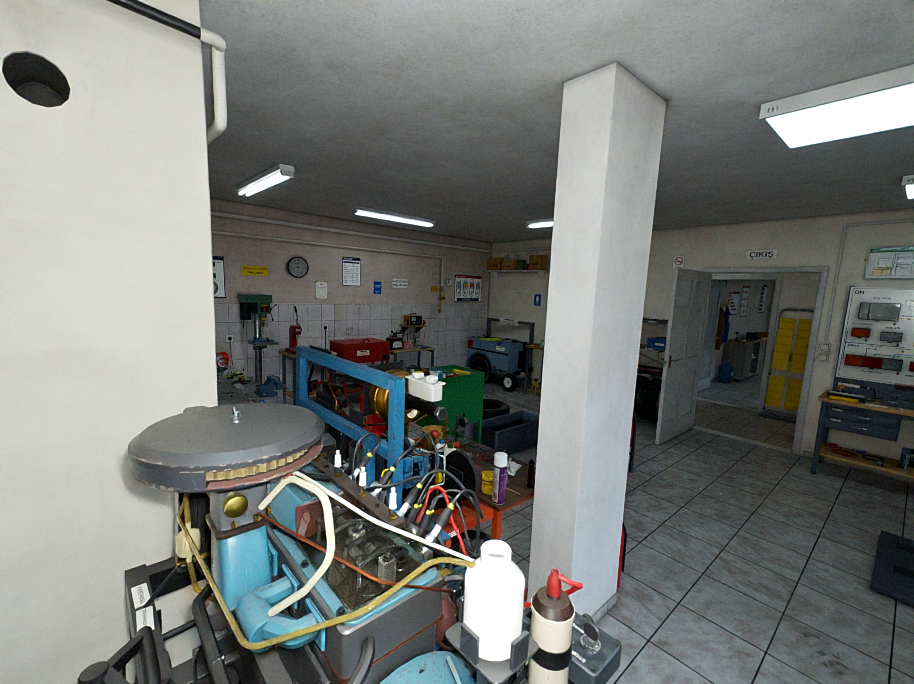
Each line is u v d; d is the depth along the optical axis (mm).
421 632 657
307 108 2275
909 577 2697
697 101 2019
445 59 1730
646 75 1798
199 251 1476
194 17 1391
